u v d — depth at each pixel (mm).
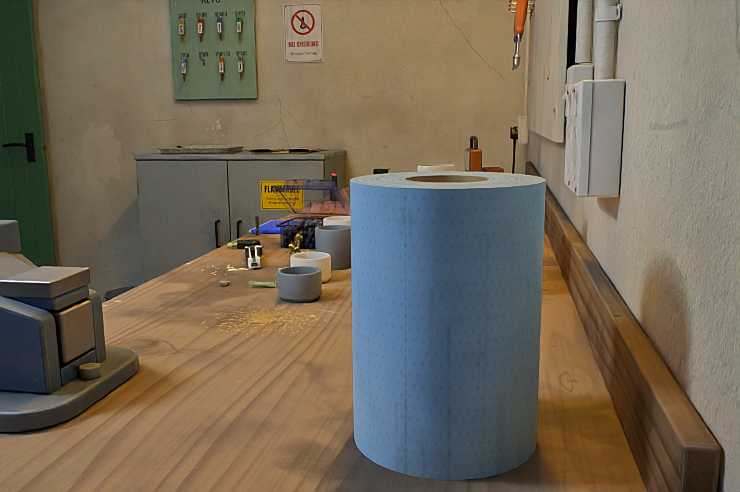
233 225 3254
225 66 3552
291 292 947
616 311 640
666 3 540
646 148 601
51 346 598
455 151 3452
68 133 3812
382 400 497
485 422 482
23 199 3740
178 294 1007
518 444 500
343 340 791
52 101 3796
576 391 638
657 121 561
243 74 3542
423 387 478
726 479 377
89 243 3909
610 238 781
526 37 3009
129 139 3754
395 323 479
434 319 467
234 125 3634
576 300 899
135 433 564
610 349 627
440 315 466
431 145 3468
